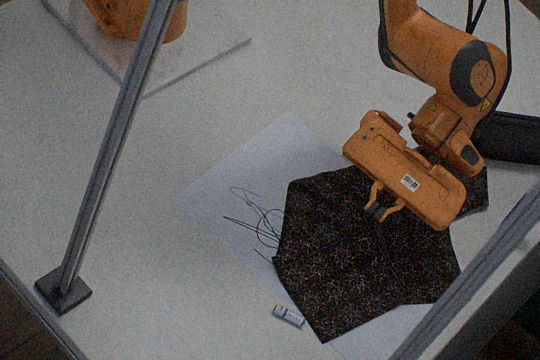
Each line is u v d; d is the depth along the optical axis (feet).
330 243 6.000
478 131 5.890
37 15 6.349
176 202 5.912
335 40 6.992
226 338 5.537
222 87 6.474
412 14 5.758
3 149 5.757
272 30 6.869
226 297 5.673
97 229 5.662
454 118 5.779
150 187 5.914
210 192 6.017
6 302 8.415
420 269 6.147
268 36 6.828
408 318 5.950
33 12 6.352
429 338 3.571
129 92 4.256
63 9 6.373
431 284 6.111
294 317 5.678
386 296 5.970
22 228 5.526
